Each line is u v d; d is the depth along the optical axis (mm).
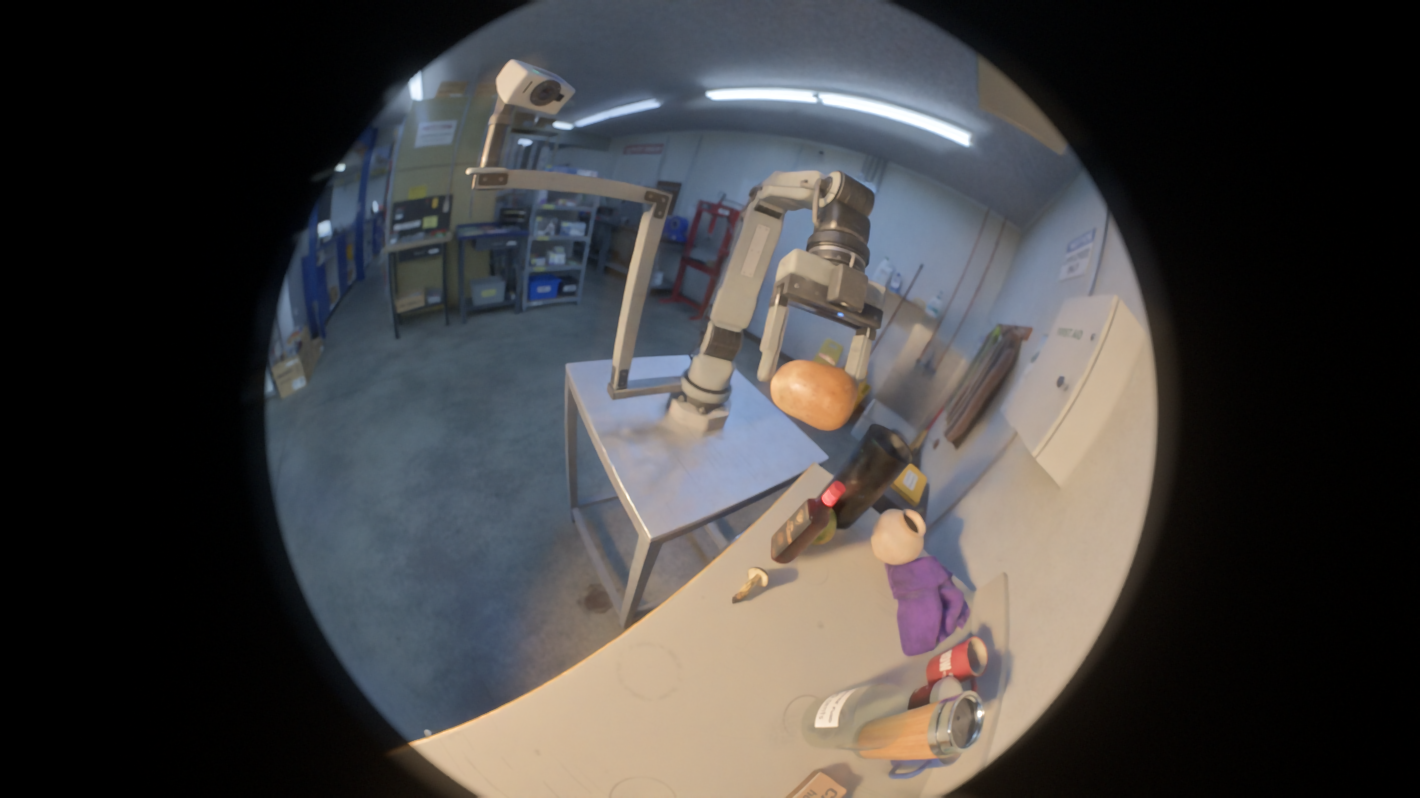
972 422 1160
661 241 3554
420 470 1074
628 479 571
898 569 477
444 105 853
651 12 596
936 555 820
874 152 2001
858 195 236
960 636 355
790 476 724
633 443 653
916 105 898
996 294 1845
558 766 125
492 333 2263
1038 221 966
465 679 517
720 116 2497
